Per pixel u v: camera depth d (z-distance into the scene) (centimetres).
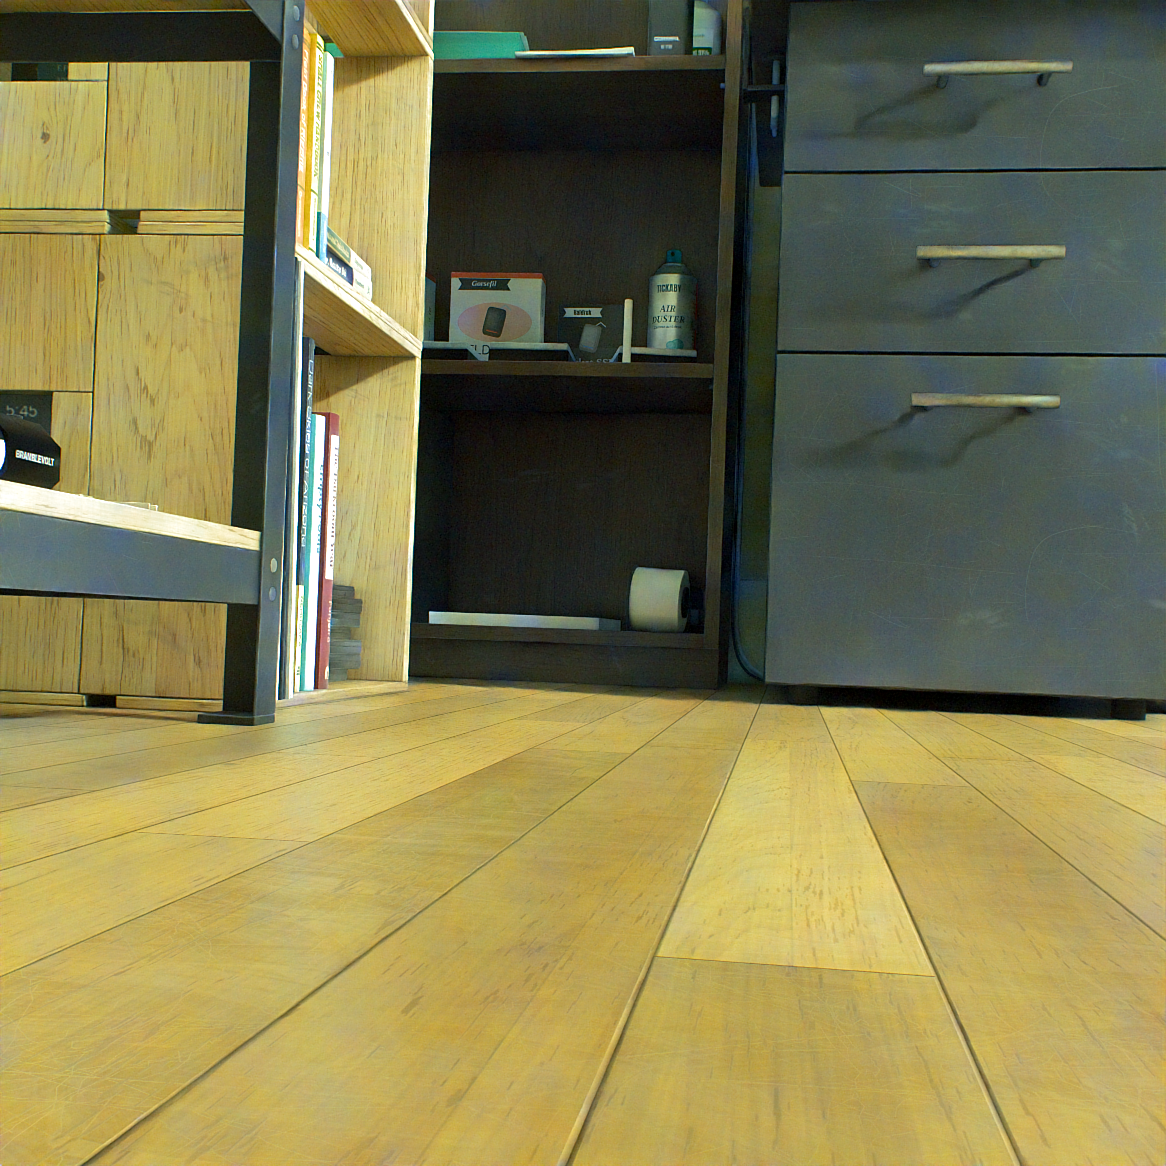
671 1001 26.6
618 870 40.8
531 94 191.2
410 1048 23.0
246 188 94.9
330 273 117.3
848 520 144.5
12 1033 23.1
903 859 45.1
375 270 145.8
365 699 125.9
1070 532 141.6
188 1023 24.0
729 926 33.6
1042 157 143.1
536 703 130.1
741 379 204.2
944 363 143.7
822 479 145.0
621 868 41.2
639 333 210.8
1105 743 105.7
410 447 144.5
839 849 46.7
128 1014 24.4
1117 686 140.6
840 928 33.9
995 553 142.5
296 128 94.0
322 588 122.1
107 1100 20.1
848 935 33.1
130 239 102.7
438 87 190.1
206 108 102.6
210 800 53.0
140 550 74.1
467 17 215.7
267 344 94.3
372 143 146.3
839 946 31.9
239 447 94.4
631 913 34.7
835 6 146.3
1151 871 44.8
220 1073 21.5
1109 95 142.5
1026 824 55.3
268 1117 19.6
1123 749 100.0
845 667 144.1
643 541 209.7
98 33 96.3
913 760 83.3
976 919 35.7
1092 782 74.1
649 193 211.2
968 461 143.1
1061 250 138.3
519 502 212.4
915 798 62.9
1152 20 142.2
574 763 73.0
